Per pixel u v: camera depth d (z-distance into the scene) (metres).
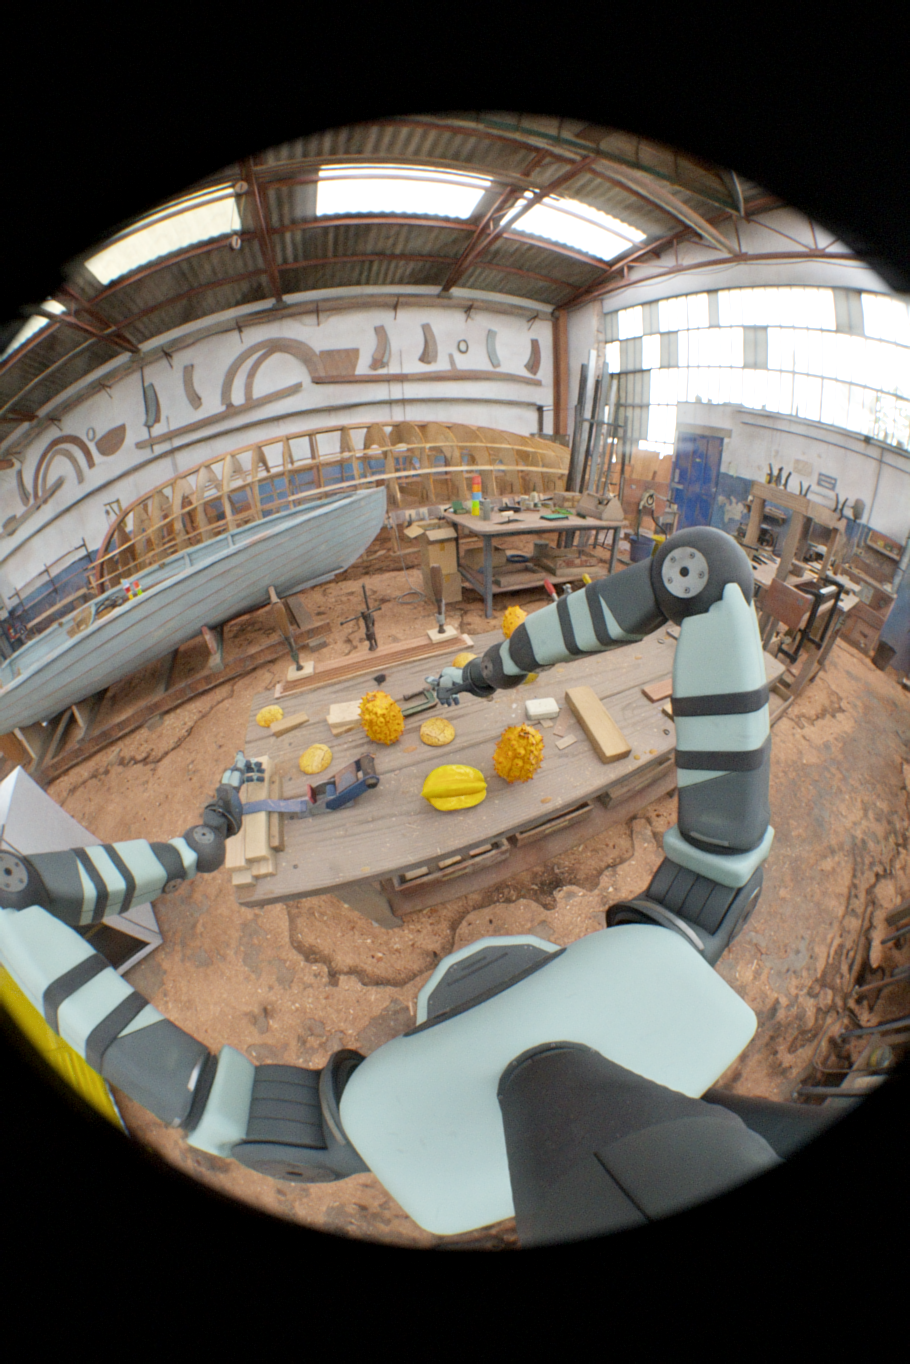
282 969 0.783
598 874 1.107
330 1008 0.698
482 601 2.962
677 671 0.227
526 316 4.540
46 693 0.994
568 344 5.149
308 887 0.417
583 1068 0.069
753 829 0.175
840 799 1.088
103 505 3.265
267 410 4.373
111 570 2.896
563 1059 0.085
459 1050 0.118
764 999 0.525
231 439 4.395
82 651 1.121
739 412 2.925
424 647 0.870
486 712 0.722
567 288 3.763
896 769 1.072
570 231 1.899
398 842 0.490
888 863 0.669
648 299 2.937
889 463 1.222
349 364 4.411
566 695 0.729
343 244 1.925
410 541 4.656
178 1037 0.076
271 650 2.227
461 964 0.706
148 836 1.104
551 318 4.726
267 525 2.572
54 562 3.155
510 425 6.455
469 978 0.672
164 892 0.231
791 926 0.712
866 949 0.430
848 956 0.465
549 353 5.417
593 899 1.029
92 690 1.367
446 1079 0.098
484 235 2.170
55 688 1.046
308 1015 0.661
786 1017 0.419
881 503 1.581
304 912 0.981
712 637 0.199
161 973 0.600
